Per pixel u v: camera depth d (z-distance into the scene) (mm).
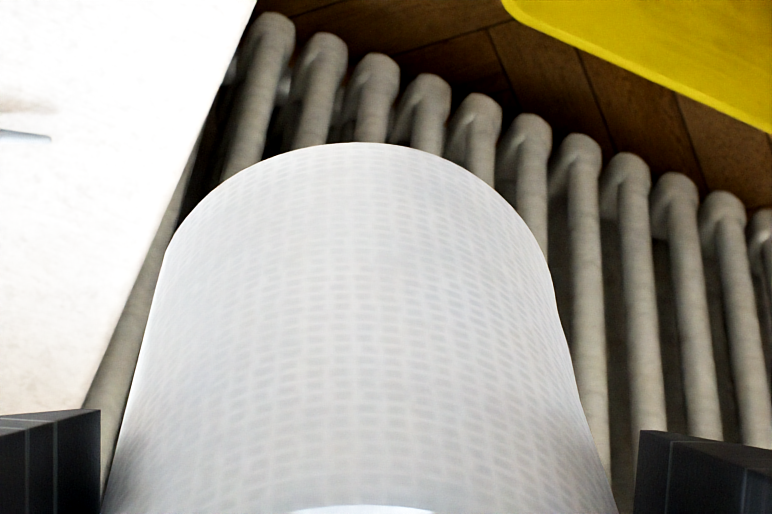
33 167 583
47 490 122
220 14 534
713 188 1538
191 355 132
